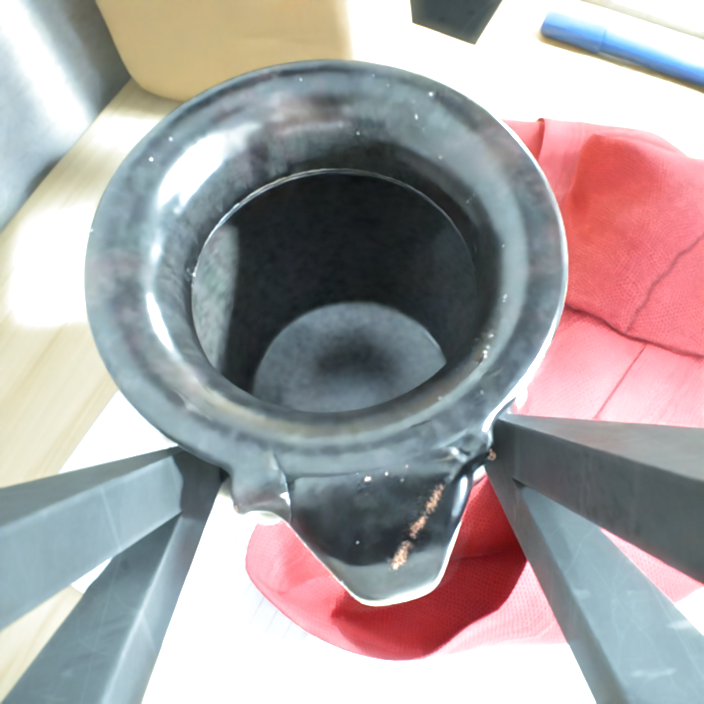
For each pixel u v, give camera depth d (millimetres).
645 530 56
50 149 311
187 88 305
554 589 83
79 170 302
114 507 72
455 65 329
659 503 54
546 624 166
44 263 275
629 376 215
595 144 247
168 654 199
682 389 216
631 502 59
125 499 75
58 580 60
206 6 255
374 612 200
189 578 209
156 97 325
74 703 66
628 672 67
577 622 76
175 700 192
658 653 69
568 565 81
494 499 204
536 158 289
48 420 239
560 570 80
